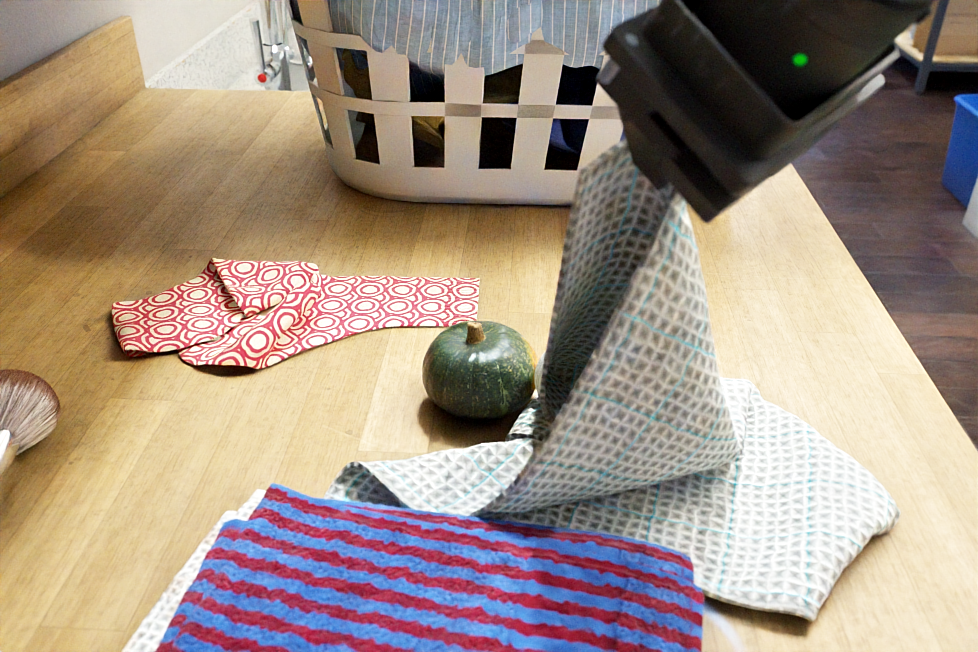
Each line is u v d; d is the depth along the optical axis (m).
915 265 2.851
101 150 0.929
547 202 0.802
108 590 0.424
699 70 0.283
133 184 0.851
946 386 2.277
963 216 3.178
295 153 0.925
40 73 0.878
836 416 0.544
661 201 0.381
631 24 0.292
